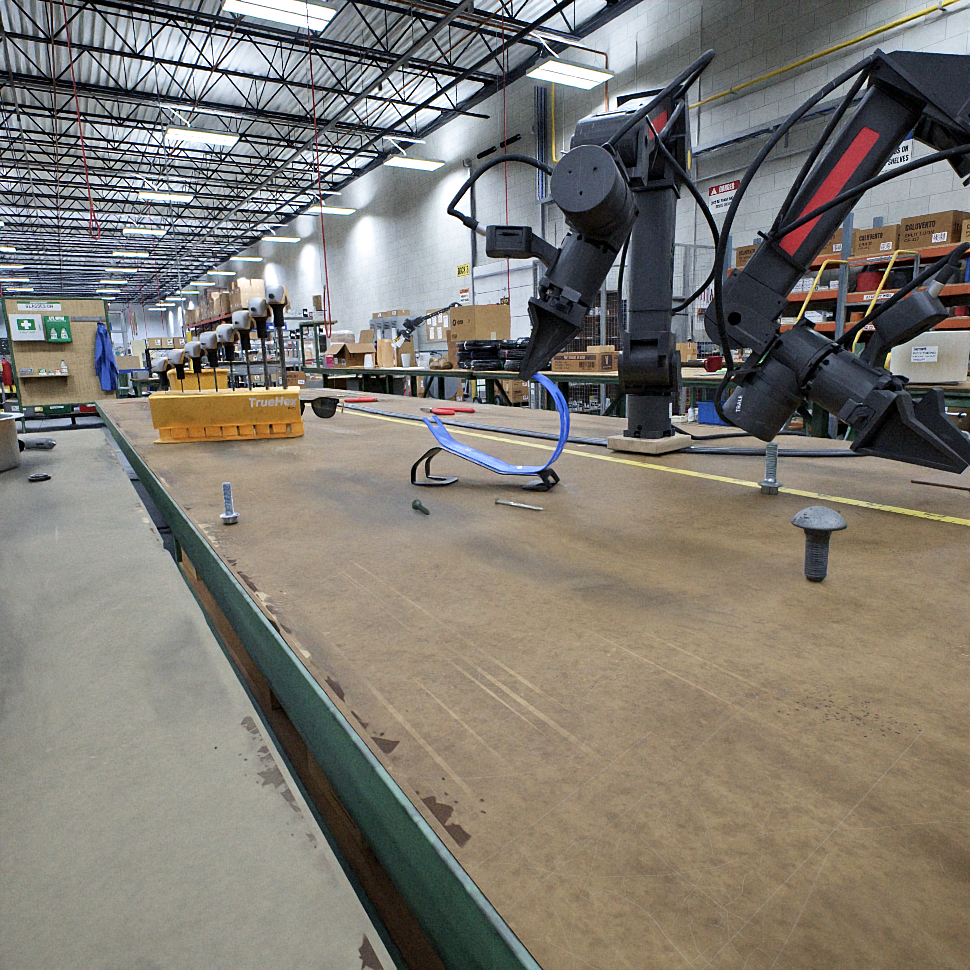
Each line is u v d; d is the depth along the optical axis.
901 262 7.102
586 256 0.676
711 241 9.213
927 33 6.715
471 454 0.762
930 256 6.360
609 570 0.465
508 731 0.273
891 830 0.212
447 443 0.770
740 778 0.239
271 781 0.244
